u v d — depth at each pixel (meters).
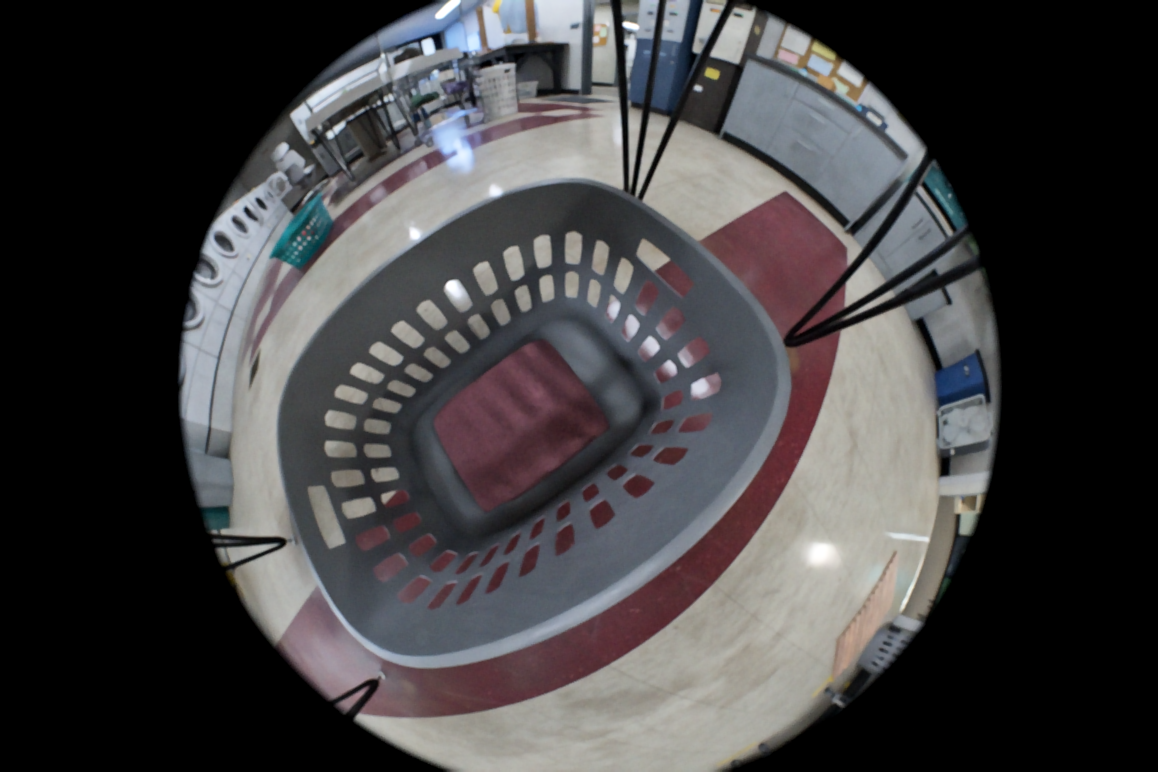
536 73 1.457
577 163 0.699
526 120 1.026
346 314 0.175
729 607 0.294
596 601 0.106
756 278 0.536
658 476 0.210
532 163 0.702
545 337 0.447
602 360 0.437
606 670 0.248
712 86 0.727
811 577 0.294
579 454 0.387
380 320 0.219
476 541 0.315
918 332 0.673
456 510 0.346
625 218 0.231
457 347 0.440
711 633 0.274
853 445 0.398
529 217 0.253
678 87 0.908
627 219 0.230
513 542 0.339
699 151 0.876
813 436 0.406
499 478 0.328
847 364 0.475
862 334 0.526
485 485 0.326
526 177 0.655
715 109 0.927
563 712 0.185
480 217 0.217
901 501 0.317
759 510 0.360
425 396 0.374
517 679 0.225
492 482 0.326
